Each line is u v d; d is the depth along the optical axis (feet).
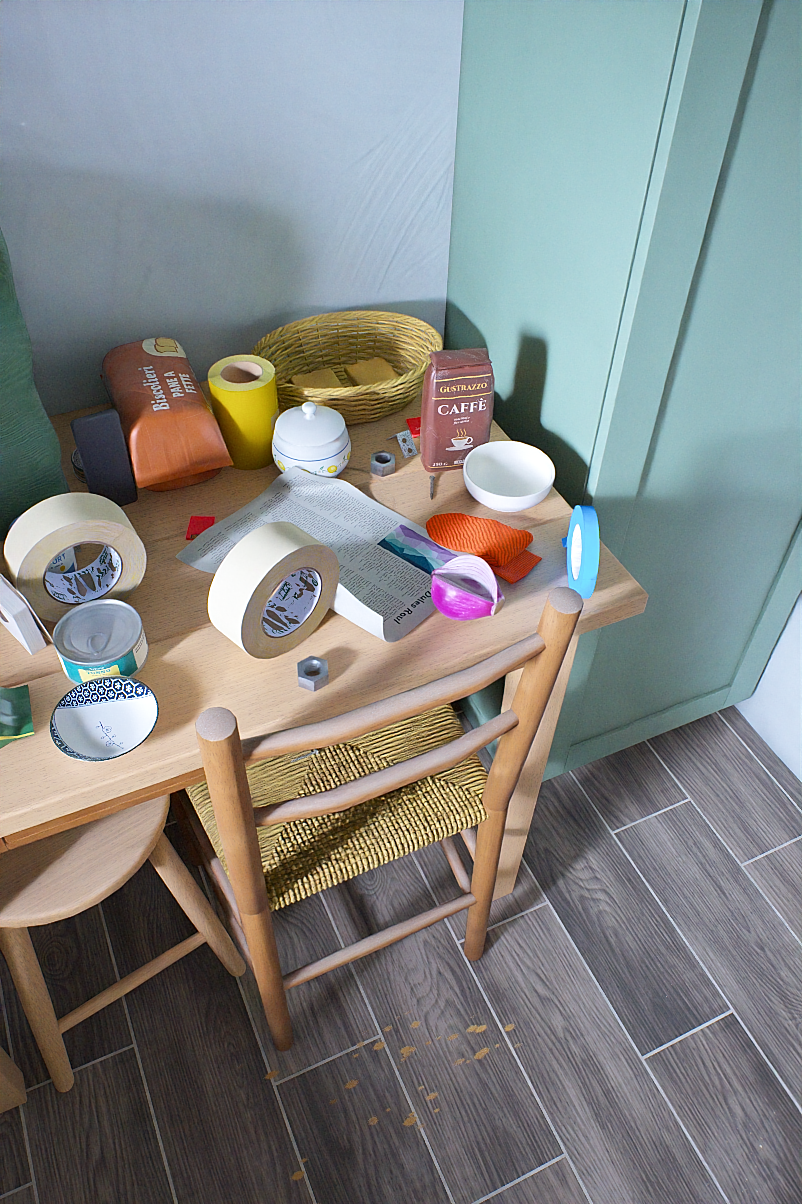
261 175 3.743
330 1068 4.544
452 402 3.551
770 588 5.077
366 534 3.533
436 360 3.467
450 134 3.966
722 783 5.734
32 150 3.325
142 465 3.486
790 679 5.561
